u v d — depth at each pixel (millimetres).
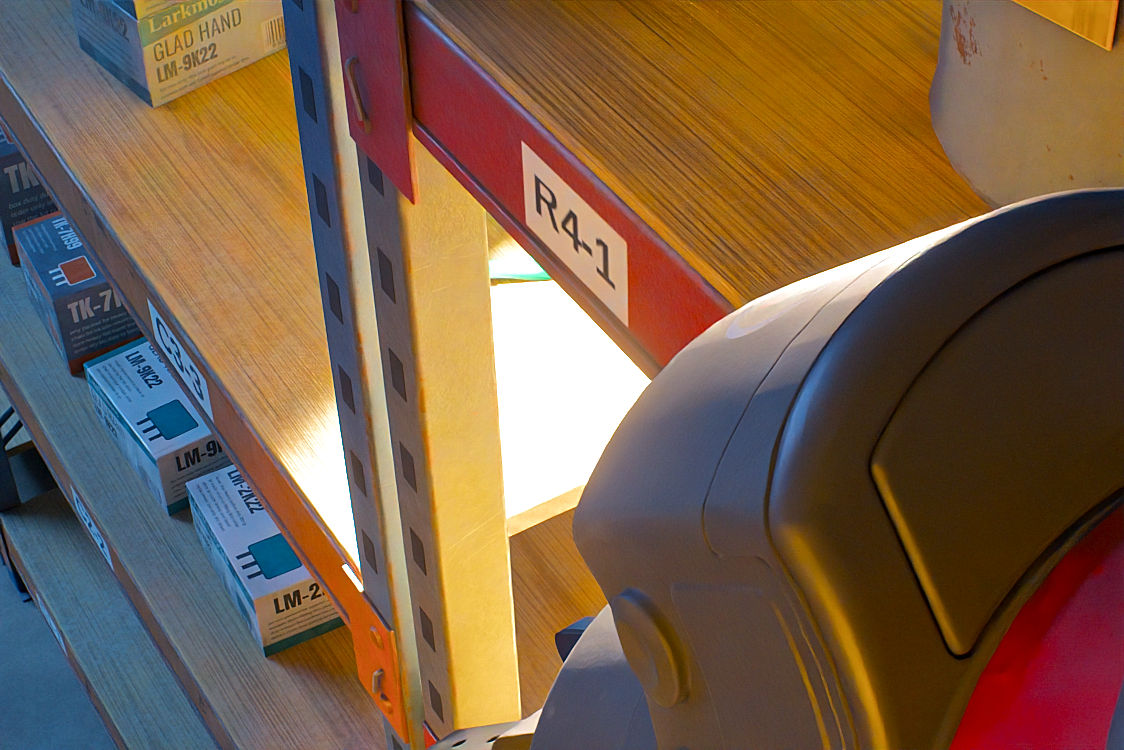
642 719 231
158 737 2102
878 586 167
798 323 187
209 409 1135
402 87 684
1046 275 175
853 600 166
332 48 750
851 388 169
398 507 914
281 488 1060
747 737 189
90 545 2304
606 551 203
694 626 191
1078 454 174
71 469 1707
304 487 1036
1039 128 538
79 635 2206
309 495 1031
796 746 179
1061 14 509
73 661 2214
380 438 882
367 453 890
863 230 565
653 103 612
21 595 2433
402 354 796
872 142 595
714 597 184
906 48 630
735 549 174
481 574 881
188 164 1238
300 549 1072
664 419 200
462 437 825
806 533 165
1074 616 160
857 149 592
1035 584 171
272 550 1545
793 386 174
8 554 2370
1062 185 543
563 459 1045
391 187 736
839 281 191
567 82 621
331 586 1046
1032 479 172
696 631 191
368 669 1027
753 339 195
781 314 195
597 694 246
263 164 1235
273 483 1071
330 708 1516
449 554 863
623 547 198
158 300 1153
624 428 210
